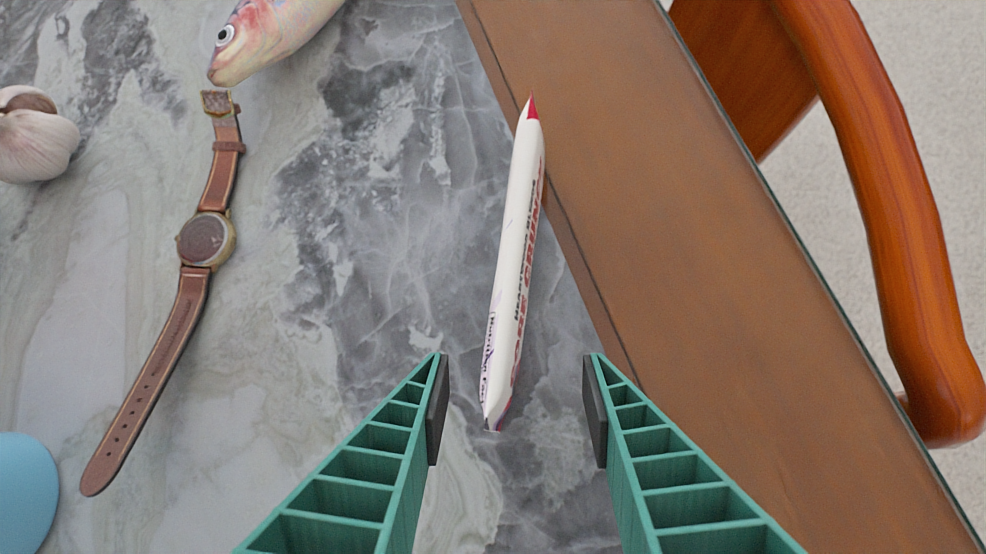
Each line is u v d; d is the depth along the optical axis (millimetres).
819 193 1097
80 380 299
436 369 150
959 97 1110
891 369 987
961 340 255
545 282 275
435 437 133
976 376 250
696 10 423
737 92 408
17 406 300
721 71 418
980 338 980
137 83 355
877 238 279
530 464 251
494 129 304
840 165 1107
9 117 310
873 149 283
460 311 277
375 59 331
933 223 268
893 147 279
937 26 1161
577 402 256
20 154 311
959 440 260
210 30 358
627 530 107
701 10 417
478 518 248
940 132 1096
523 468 251
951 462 933
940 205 1056
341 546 98
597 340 262
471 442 258
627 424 131
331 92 329
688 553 94
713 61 423
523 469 251
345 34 340
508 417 259
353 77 329
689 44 443
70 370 302
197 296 297
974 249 1024
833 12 304
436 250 289
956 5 1168
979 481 919
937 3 1176
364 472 117
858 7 1202
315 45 341
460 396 265
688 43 444
